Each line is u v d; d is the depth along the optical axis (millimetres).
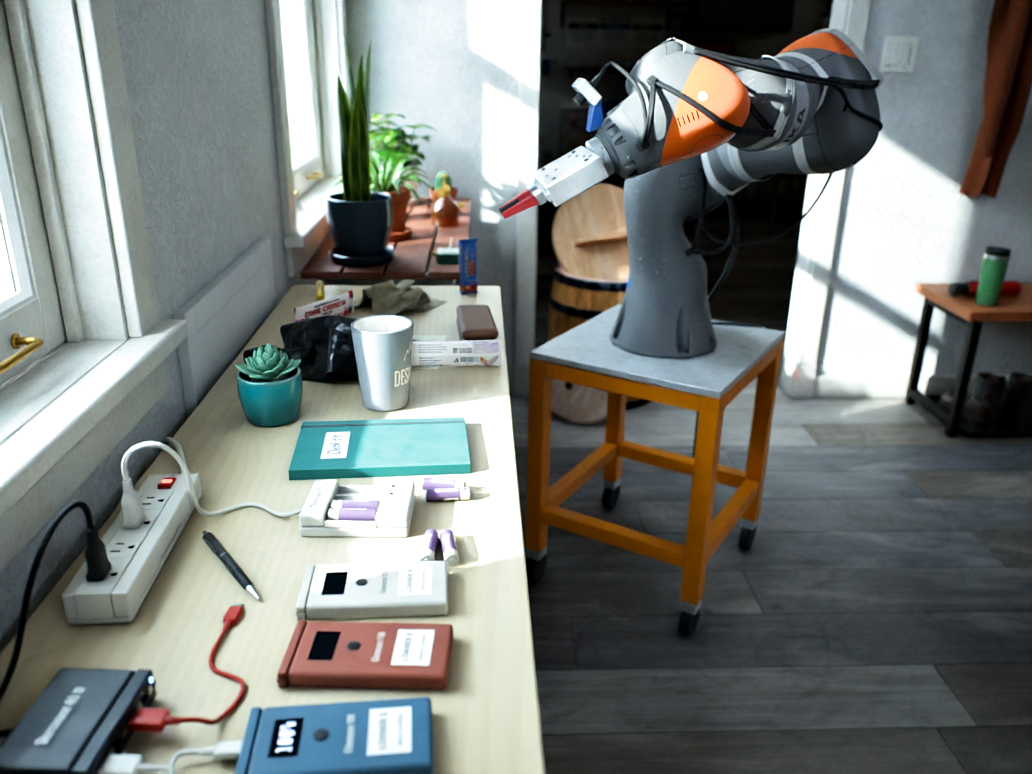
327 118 2659
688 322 1841
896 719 1668
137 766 568
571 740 1604
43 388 875
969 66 2836
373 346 1129
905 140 2916
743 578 2110
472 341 1334
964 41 2806
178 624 737
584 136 9021
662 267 1807
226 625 728
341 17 2561
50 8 891
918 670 1802
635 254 1838
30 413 816
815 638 1897
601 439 2858
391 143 2614
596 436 2880
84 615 727
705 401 1688
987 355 3222
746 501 2064
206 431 1107
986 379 2903
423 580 776
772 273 5087
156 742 611
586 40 9016
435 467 1000
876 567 2165
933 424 3019
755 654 1843
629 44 9048
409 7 2699
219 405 1189
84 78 919
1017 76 2776
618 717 1661
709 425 1700
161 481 915
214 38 1372
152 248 1110
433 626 715
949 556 2218
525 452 2757
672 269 1806
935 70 2836
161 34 1142
